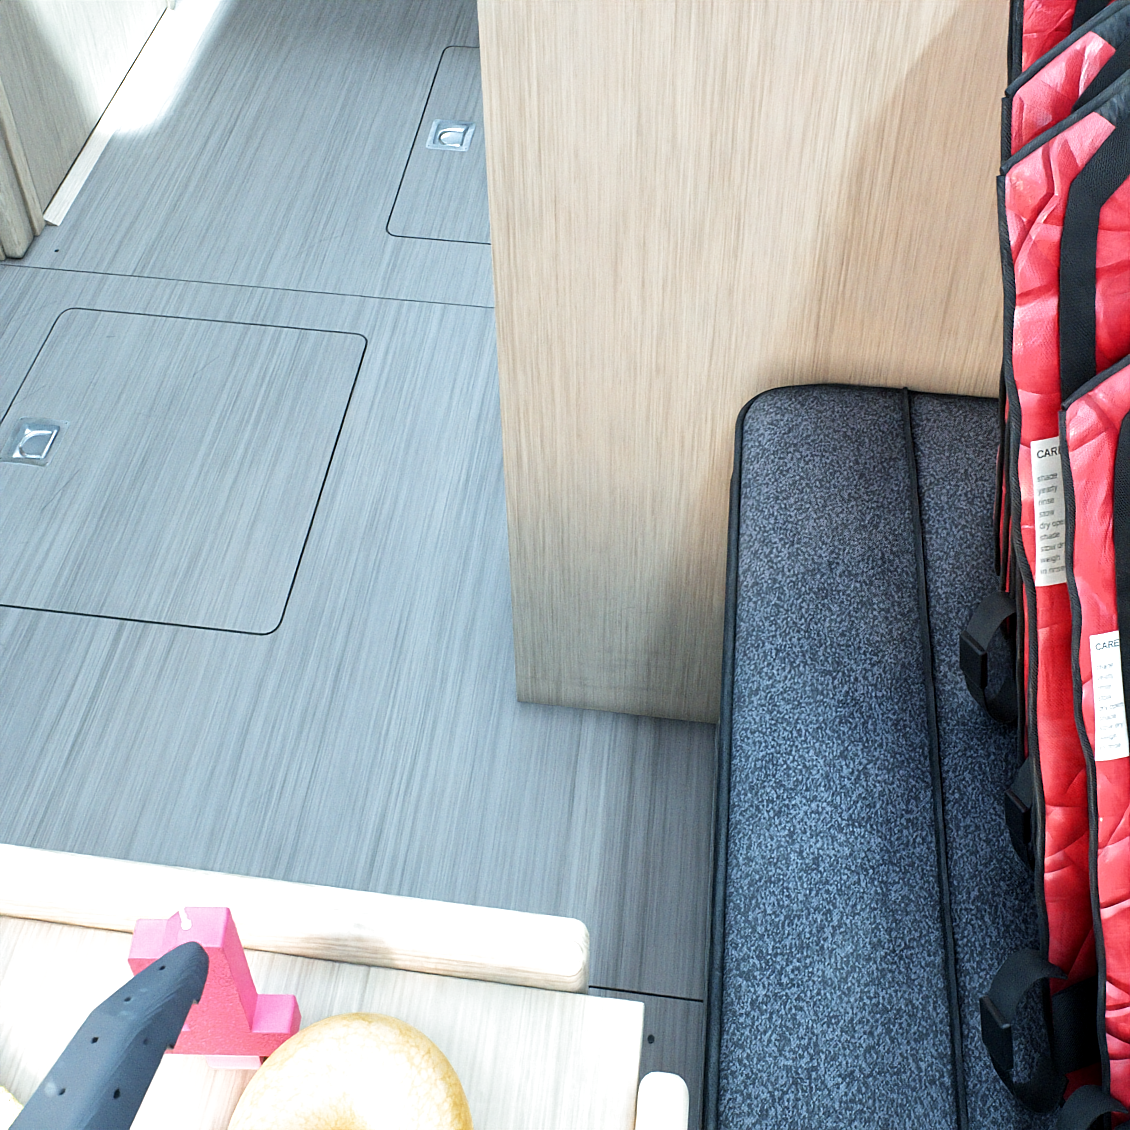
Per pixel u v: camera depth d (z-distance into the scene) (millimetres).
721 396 1193
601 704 1494
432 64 2376
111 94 2272
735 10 965
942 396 1150
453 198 2120
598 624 1409
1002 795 879
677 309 1139
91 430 1787
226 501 1705
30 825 1410
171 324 1925
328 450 1763
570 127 1042
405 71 2361
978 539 1019
